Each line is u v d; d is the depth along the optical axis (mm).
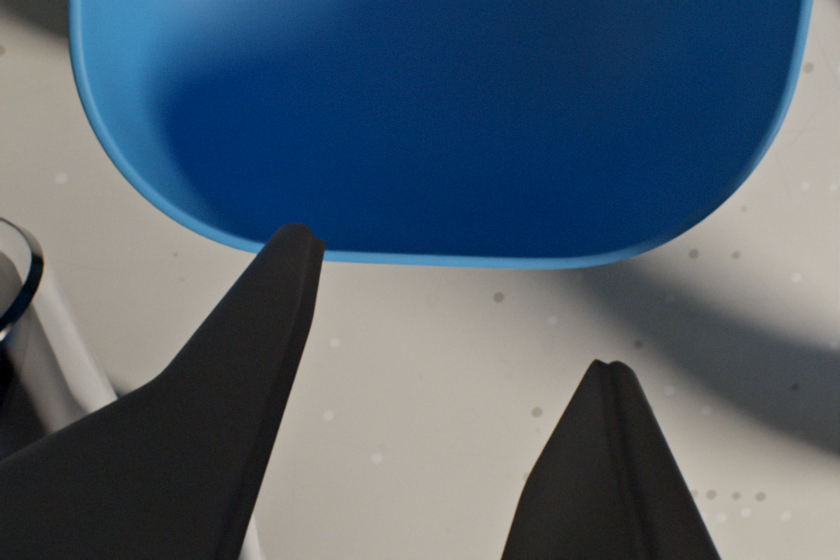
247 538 299
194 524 94
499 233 286
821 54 323
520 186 300
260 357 112
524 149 306
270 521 338
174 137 289
